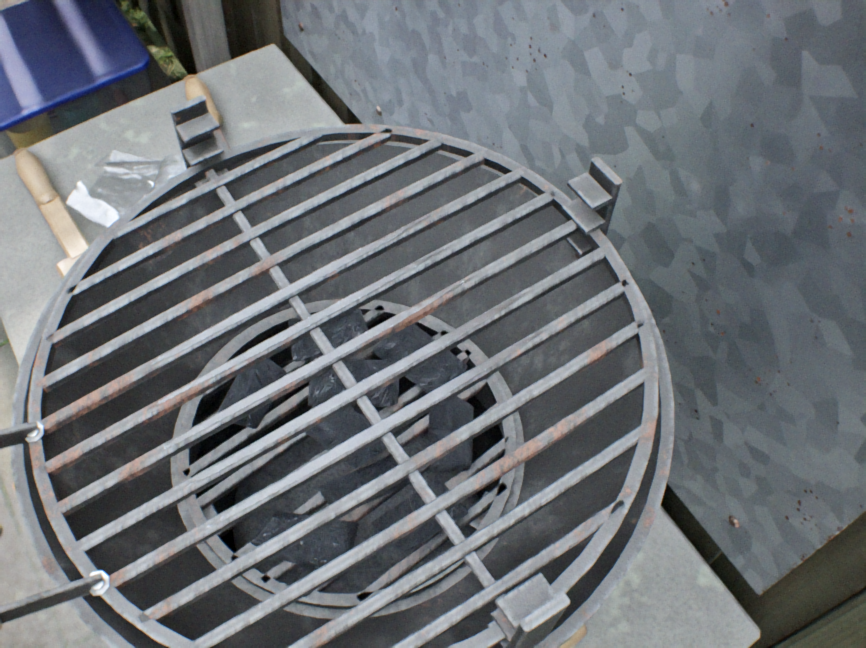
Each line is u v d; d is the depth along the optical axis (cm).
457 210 48.4
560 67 58.8
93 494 39.8
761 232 48.7
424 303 44.8
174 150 98.8
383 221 56.3
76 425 46.2
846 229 42.5
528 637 33.3
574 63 57.1
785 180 45.0
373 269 57.5
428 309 44.8
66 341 45.0
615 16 50.9
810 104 40.8
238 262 55.5
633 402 46.0
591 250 48.7
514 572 37.2
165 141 99.7
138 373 43.2
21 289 87.4
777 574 63.2
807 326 48.6
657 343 46.3
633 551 39.8
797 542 59.0
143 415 41.9
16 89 119.6
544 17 57.5
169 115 102.2
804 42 39.3
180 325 53.8
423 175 54.8
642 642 68.1
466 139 76.7
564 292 51.6
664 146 53.0
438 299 45.0
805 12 38.3
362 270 57.6
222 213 48.6
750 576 67.0
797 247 46.5
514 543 47.4
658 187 55.6
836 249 43.8
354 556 37.8
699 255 55.0
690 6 44.9
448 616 36.2
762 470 59.2
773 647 70.7
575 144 61.8
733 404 59.0
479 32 65.9
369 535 61.4
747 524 64.1
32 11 130.7
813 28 38.4
